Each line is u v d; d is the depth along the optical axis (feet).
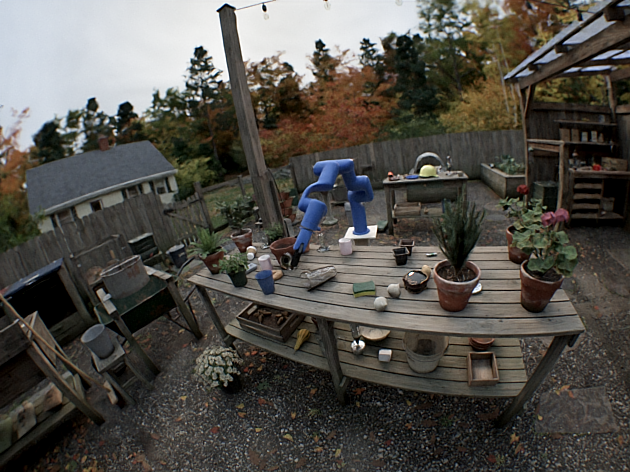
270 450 2.661
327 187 3.600
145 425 2.887
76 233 8.528
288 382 4.163
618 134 3.926
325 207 3.240
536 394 2.073
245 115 4.361
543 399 1.891
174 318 6.914
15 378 1.307
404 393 3.342
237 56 3.992
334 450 2.554
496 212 10.207
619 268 2.991
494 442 1.745
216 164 90.853
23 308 4.458
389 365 3.168
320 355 3.713
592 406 1.112
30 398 2.205
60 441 1.590
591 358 1.835
